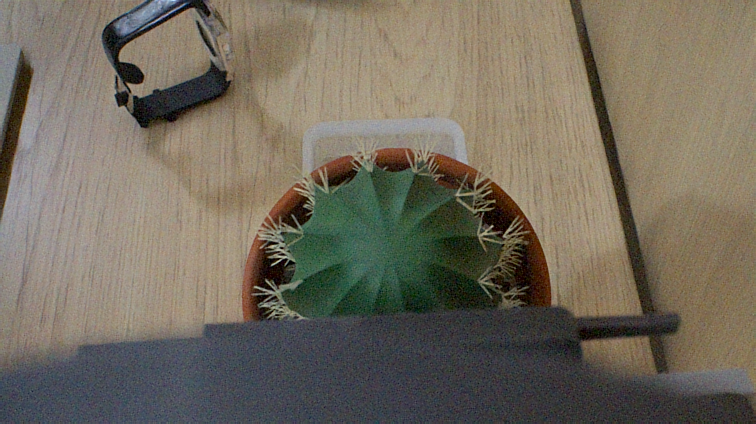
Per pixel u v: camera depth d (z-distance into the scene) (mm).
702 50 451
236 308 514
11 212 537
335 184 284
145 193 551
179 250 531
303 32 632
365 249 188
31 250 524
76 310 505
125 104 557
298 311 234
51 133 570
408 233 189
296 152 576
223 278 523
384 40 634
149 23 521
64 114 579
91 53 609
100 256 525
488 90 616
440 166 279
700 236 470
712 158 447
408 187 195
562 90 621
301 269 203
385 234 189
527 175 579
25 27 618
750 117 399
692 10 460
